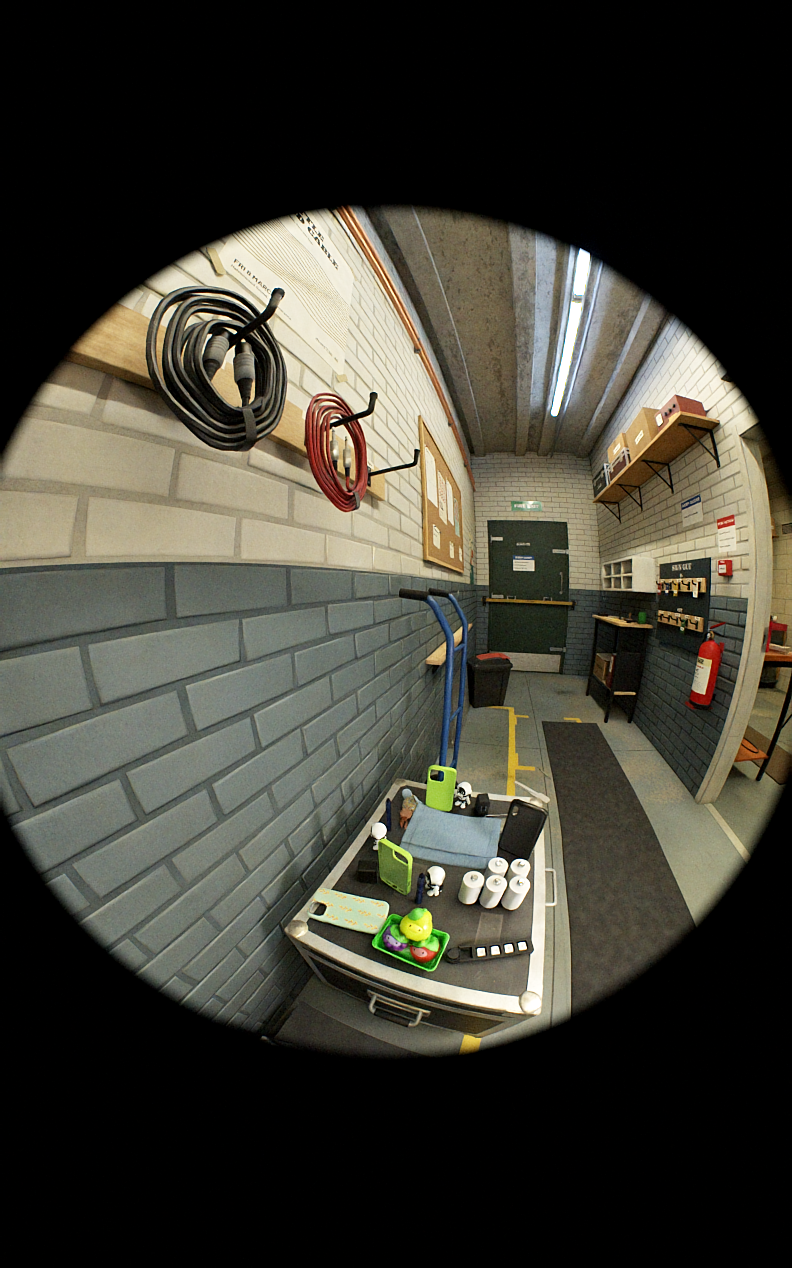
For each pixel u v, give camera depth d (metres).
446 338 1.292
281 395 0.259
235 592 0.357
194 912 0.217
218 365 0.164
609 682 2.025
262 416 0.236
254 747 0.392
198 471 0.267
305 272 0.286
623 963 0.285
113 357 0.105
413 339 0.945
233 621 0.358
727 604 0.796
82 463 0.133
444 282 0.821
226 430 0.201
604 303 0.642
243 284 0.197
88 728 0.163
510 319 1.040
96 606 0.176
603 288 0.541
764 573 0.534
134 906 0.145
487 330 1.193
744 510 0.576
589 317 0.764
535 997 0.151
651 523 1.583
